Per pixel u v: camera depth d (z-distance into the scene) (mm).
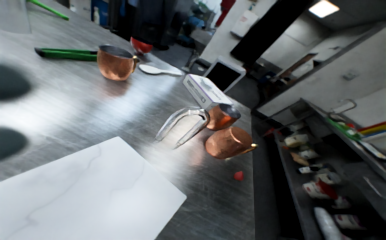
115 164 206
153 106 384
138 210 175
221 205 249
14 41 338
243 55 2192
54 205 147
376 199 798
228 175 311
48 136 211
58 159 180
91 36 556
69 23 558
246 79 6033
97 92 329
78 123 249
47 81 290
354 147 1076
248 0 1791
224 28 2085
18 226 127
